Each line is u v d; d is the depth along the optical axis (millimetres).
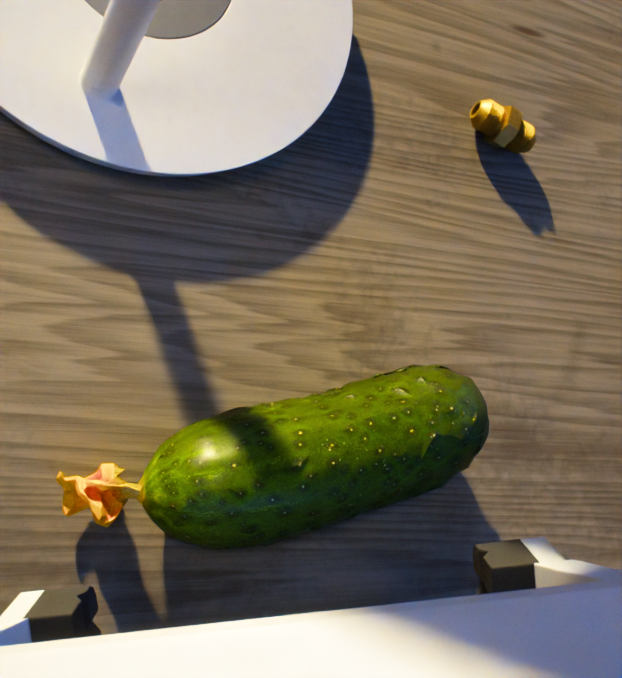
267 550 320
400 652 108
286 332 345
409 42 414
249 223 350
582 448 402
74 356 304
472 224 404
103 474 287
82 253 314
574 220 437
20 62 305
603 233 444
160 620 296
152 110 324
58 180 317
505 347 396
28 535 283
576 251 432
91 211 320
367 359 360
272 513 281
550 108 448
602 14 487
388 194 386
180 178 340
